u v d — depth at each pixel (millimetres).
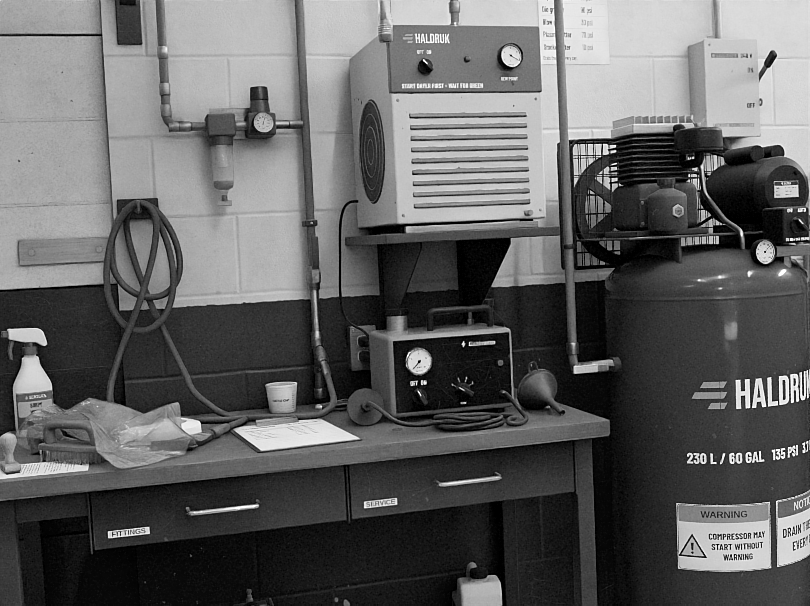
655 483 2449
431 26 2264
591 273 2868
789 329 2386
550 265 2833
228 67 2568
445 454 2184
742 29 2964
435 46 2269
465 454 2196
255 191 2601
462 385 2338
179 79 2536
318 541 2689
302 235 2640
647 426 2454
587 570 2290
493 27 2304
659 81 2898
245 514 2072
